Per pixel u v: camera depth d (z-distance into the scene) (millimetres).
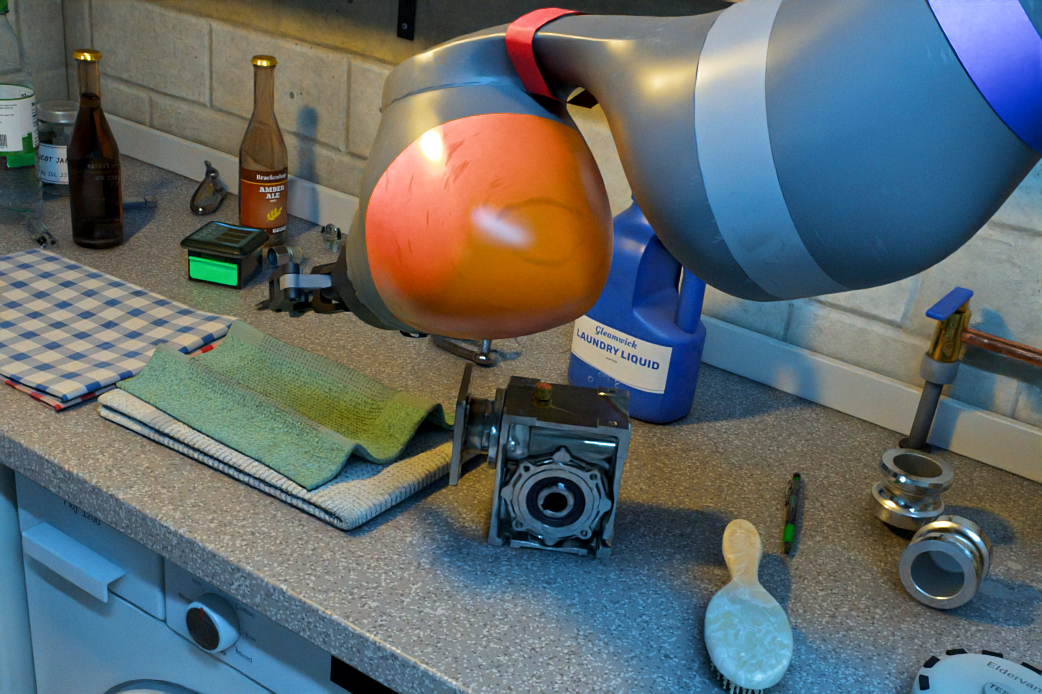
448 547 997
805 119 481
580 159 633
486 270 600
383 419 1090
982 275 1173
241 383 1156
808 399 1308
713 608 900
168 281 1425
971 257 1173
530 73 623
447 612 921
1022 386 1187
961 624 972
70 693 1305
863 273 515
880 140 473
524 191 604
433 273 612
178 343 1238
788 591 989
